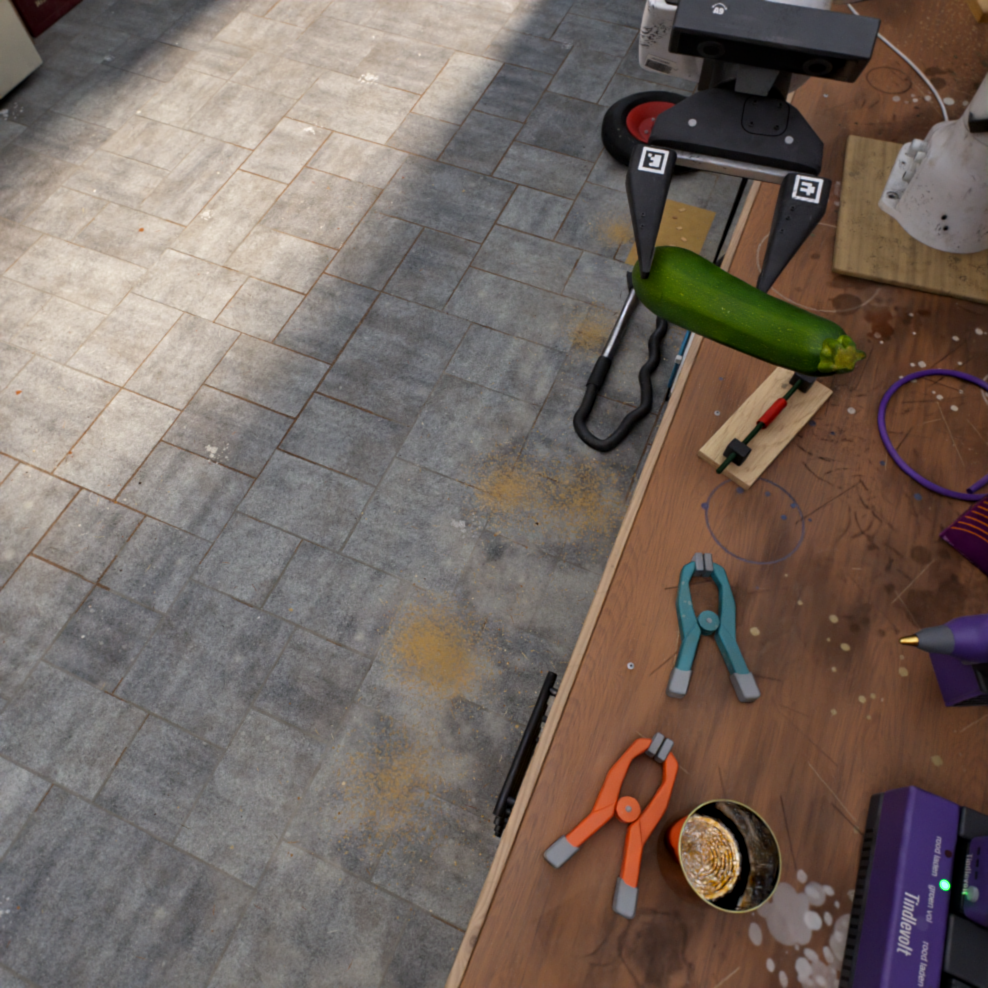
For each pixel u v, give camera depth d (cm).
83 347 206.8
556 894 63.4
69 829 147.8
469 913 140.5
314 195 236.2
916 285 95.6
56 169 242.6
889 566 77.8
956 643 55.0
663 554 78.6
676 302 50.1
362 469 187.5
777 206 50.6
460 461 188.5
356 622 168.2
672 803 66.8
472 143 248.1
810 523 80.3
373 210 232.8
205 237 227.3
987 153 87.9
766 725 70.1
